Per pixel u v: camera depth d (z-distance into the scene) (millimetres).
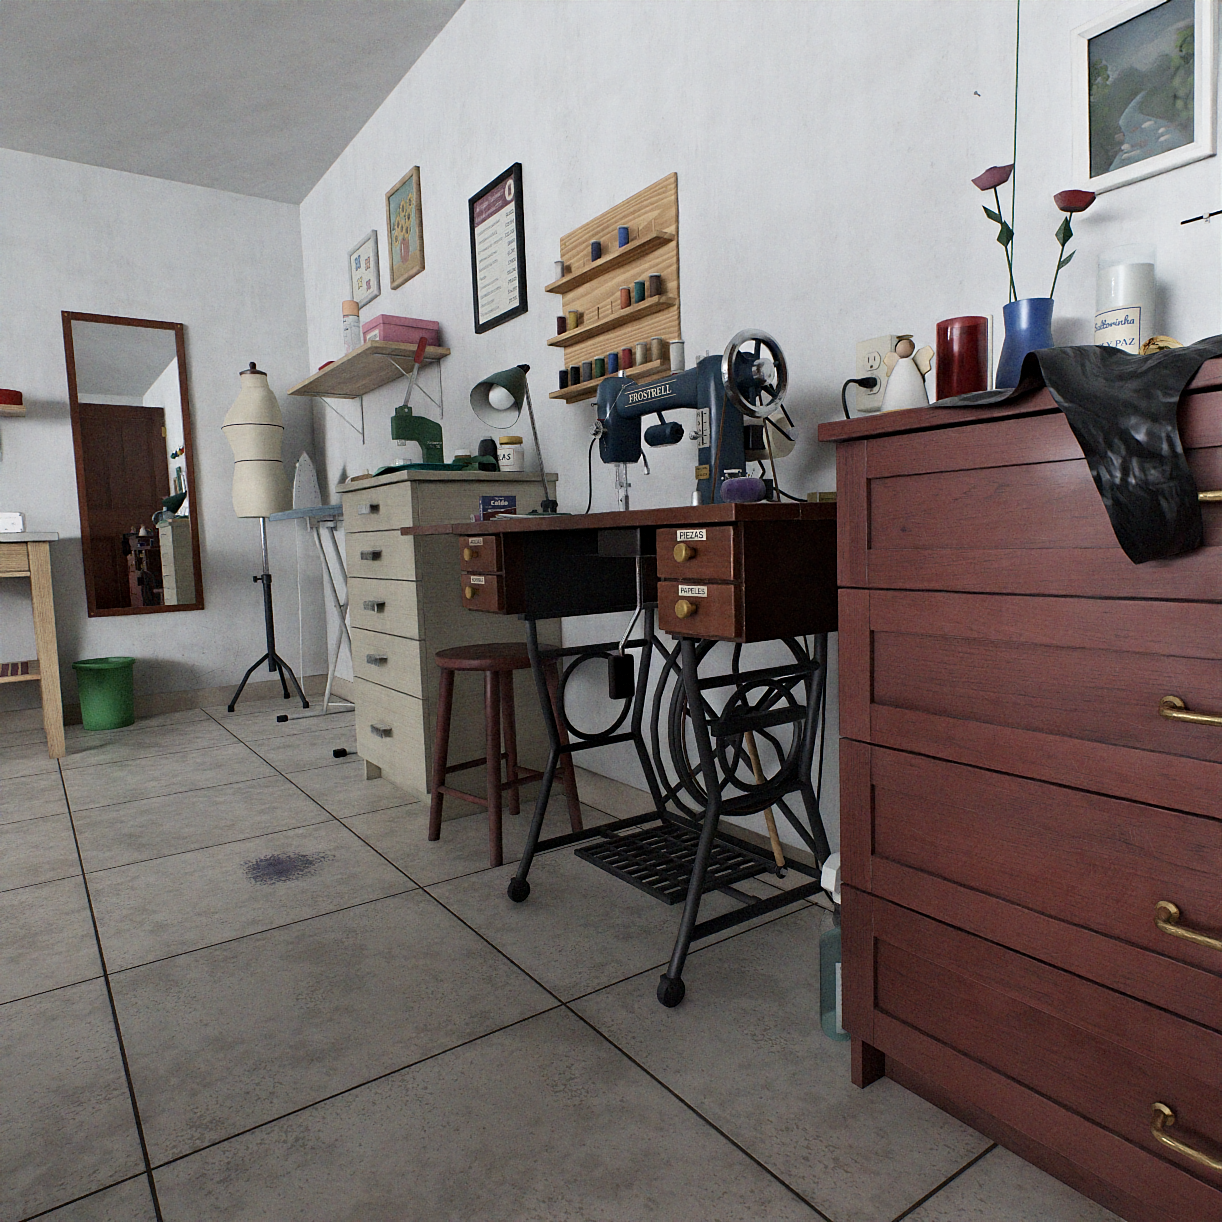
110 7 2541
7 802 2516
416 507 2121
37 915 1720
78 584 3615
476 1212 923
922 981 1000
